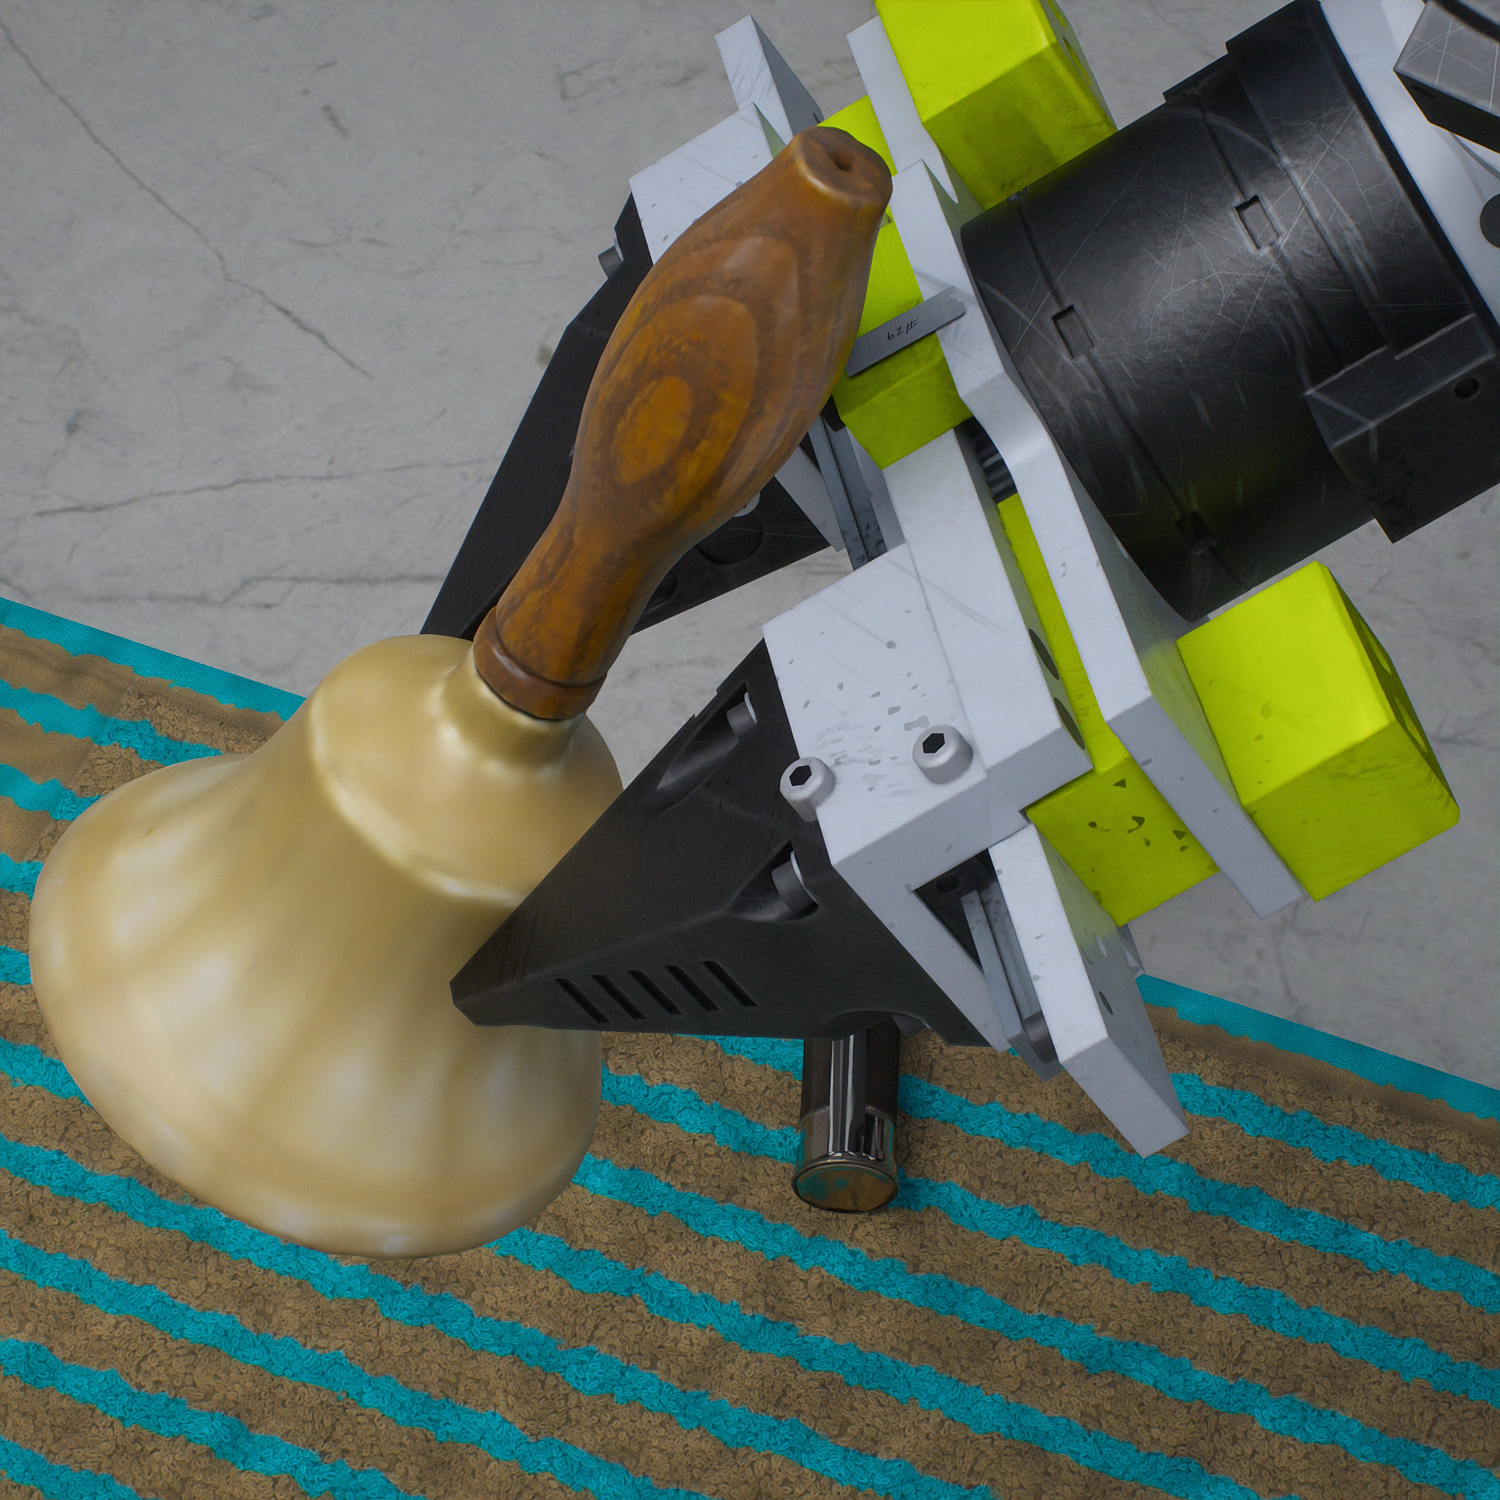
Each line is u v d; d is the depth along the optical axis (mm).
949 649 498
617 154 1027
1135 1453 835
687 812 519
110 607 956
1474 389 502
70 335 999
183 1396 846
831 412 524
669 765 526
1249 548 524
